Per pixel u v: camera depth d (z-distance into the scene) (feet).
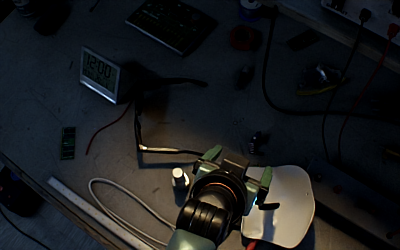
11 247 4.891
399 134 2.435
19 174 2.495
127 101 2.670
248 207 1.636
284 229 2.129
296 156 2.426
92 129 2.598
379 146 2.412
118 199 2.384
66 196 2.379
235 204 1.648
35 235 4.949
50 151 2.550
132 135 2.560
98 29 2.959
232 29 2.869
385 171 2.339
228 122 2.554
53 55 2.887
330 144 2.443
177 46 2.771
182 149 2.366
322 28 1.654
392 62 1.542
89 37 2.932
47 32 2.992
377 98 2.557
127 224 2.303
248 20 2.885
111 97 2.633
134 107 2.646
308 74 2.636
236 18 2.912
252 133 2.511
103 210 2.360
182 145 2.508
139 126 2.512
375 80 2.617
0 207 5.139
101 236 2.296
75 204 2.359
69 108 2.679
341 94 2.587
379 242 2.094
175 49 2.769
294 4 1.685
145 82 2.555
